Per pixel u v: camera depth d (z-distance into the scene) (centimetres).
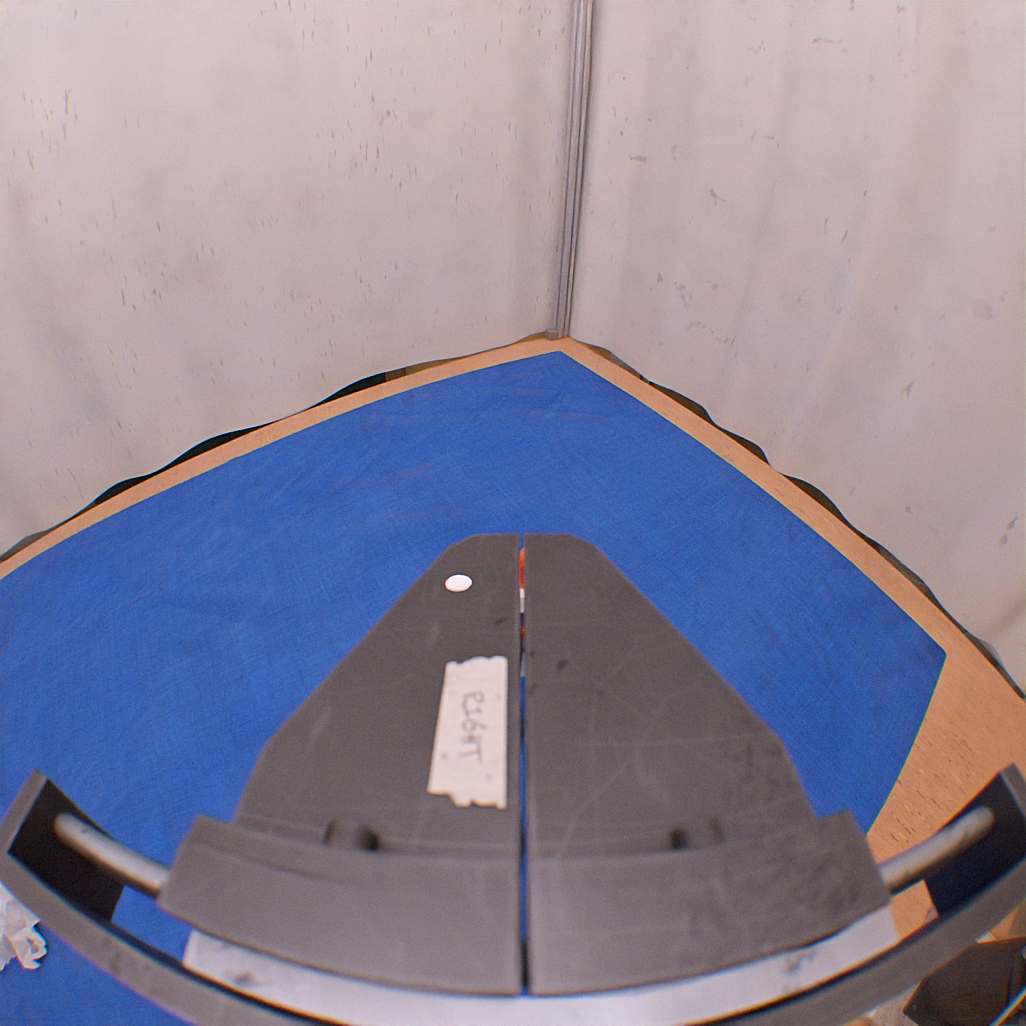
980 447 29.5
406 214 51.5
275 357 52.3
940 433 32.9
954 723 27.4
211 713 29.1
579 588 8.0
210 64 23.1
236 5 19.2
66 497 41.8
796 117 29.3
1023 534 26.4
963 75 11.6
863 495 44.2
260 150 34.7
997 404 26.2
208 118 27.7
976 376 27.1
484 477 50.1
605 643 6.7
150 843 20.2
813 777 26.7
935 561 38.3
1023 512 26.1
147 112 22.9
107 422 42.2
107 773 23.1
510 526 45.0
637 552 43.1
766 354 49.1
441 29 33.3
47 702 25.5
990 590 31.2
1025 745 22.9
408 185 48.6
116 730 26.0
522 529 44.8
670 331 60.4
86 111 18.0
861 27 16.1
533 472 50.9
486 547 9.3
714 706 5.5
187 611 35.6
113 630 32.8
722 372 56.8
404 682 6.0
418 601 7.7
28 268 24.3
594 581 8.2
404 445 53.9
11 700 24.1
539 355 72.1
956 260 24.4
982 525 31.6
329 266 51.4
